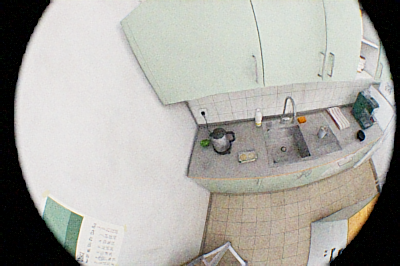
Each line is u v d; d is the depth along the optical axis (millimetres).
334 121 671
